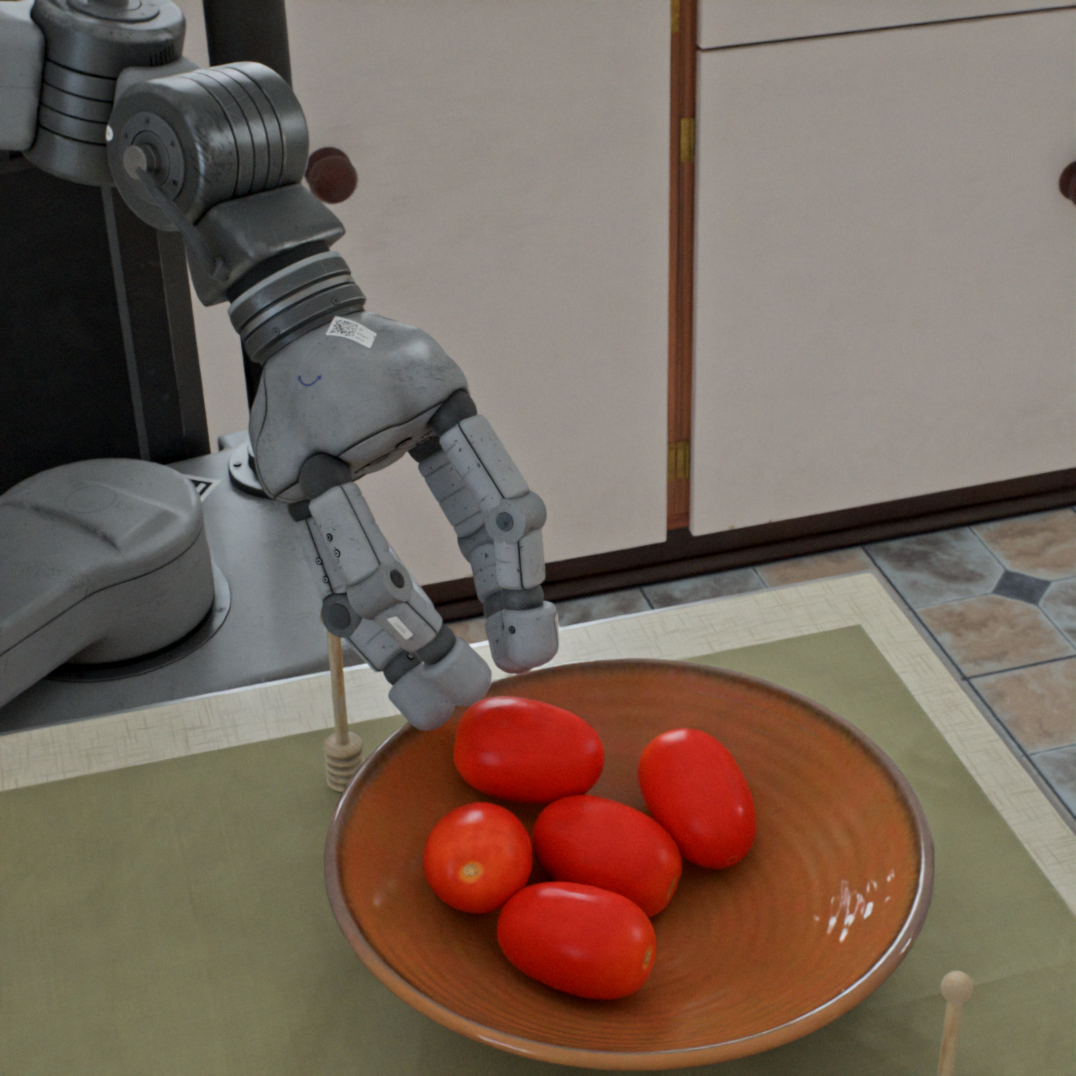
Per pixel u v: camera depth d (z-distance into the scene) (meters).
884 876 0.900
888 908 0.879
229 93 0.914
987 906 0.962
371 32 2.023
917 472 2.508
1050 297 2.427
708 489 2.431
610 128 2.151
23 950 0.953
